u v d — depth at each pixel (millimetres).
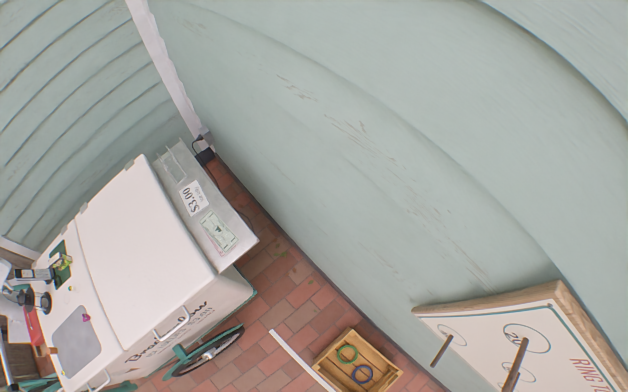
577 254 133
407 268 477
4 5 276
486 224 233
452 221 275
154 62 1034
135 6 740
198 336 1009
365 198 427
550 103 111
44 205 922
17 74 481
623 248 89
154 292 622
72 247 670
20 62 463
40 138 738
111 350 518
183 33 593
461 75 159
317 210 703
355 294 1118
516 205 176
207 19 436
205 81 768
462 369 599
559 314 149
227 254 750
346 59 241
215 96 773
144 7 752
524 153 148
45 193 902
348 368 1237
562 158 120
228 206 825
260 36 346
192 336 938
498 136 162
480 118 167
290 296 1460
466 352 410
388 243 453
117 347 526
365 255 633
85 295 593
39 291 568
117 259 663
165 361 933
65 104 776
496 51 124
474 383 585
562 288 147
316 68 304
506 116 147
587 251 122
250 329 1363
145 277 642
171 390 1126
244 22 328
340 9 202
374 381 1194
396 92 221
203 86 817
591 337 116
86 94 845
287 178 736
